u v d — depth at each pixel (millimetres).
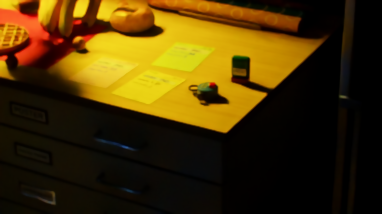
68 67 2151
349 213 2219
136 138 1996
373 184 2192
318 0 2459
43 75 2113
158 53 2215
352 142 2133
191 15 2417
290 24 2290
